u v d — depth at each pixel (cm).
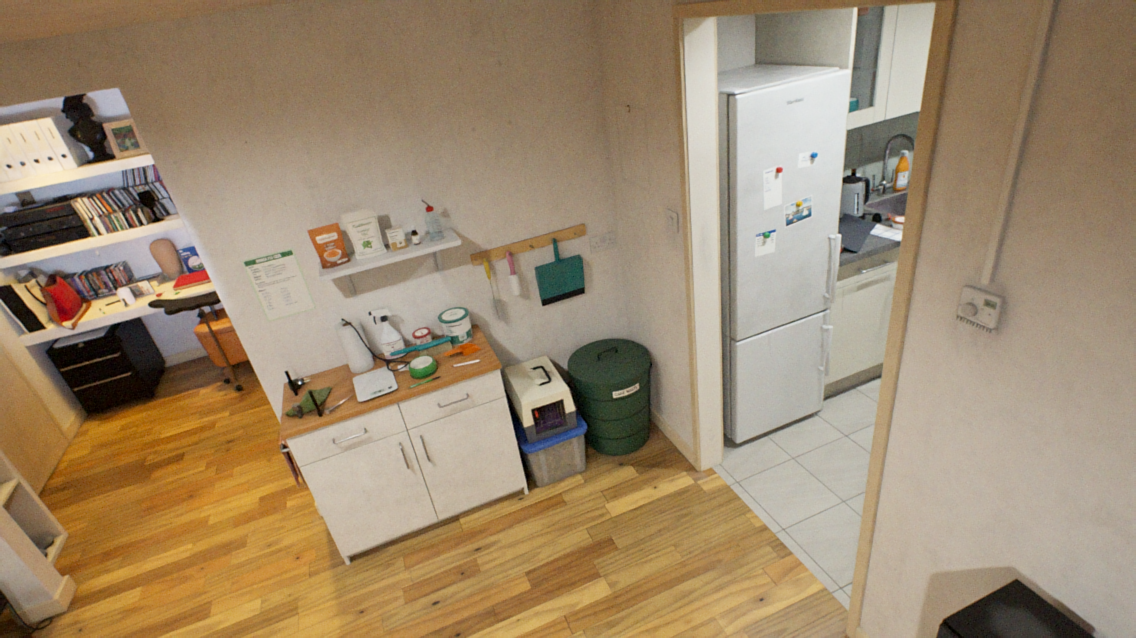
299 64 225.6
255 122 228.1
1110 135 99.1
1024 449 130.5
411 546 283.3
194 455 374.9
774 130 235.3
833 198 261.1
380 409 249.5
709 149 223.5
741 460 301.0
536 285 301.8
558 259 295.6
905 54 279.9
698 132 218.8
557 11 251.5
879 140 337.4
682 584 244.3
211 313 446.1
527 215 284.4
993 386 132.9
